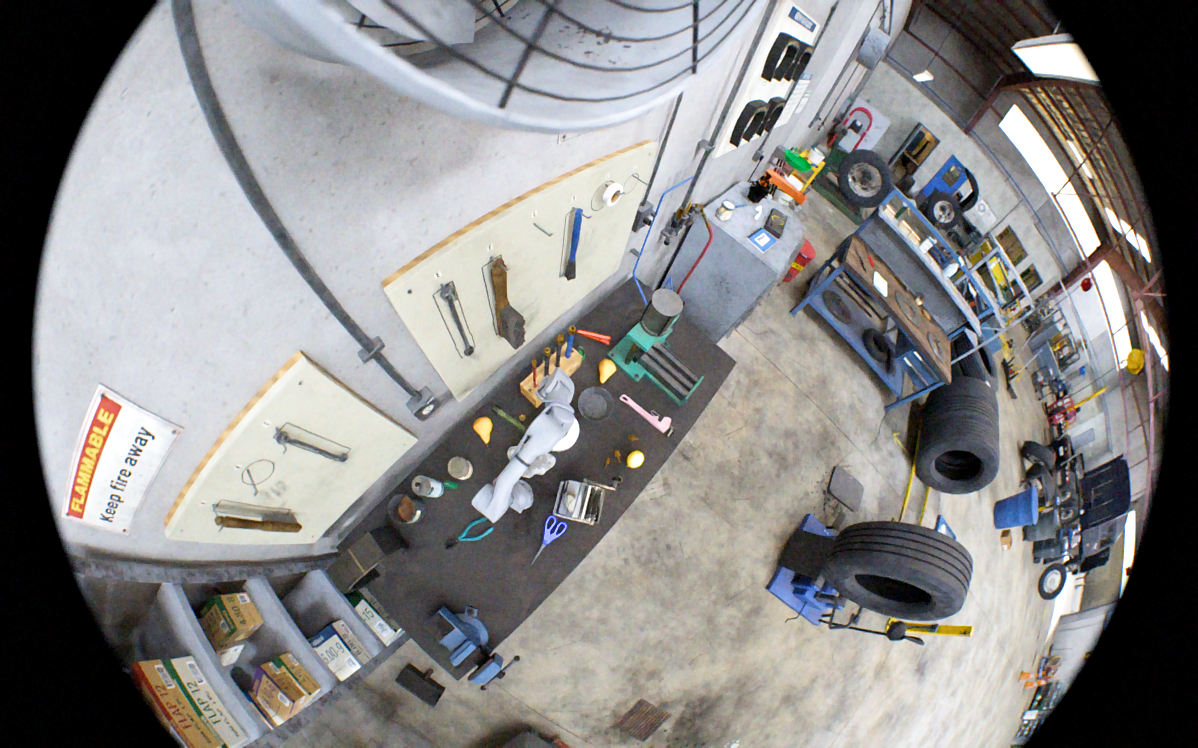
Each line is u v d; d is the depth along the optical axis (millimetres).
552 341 1524
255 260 278
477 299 755
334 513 768
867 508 2222
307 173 276
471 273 669
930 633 1248
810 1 733
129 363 123
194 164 127
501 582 995
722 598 1796
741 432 2347
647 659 1560
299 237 324
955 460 2203
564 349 1322
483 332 885
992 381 2201
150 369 164
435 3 129
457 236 588
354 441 677
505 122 137
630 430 1328
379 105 292
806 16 799
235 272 257
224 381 309
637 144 847
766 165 2624
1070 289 4363
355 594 979
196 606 283
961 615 1706
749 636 1681
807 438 2421
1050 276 3823
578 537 1116
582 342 1463
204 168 143
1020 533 2338
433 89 94
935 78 5638
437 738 1045
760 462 2266
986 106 4251
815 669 1551
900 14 2525
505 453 1204
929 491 2321
